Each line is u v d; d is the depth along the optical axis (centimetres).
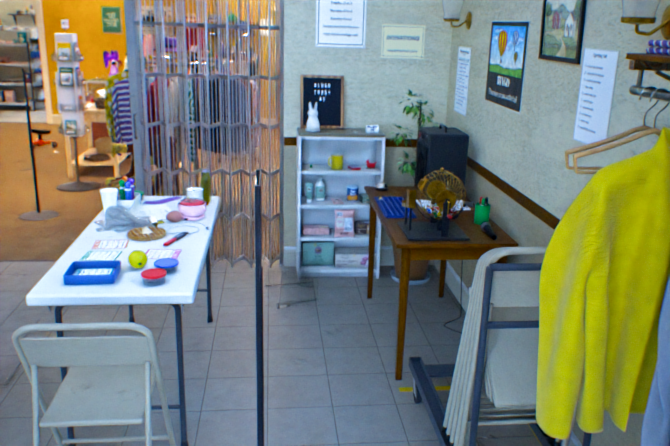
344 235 477.6
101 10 1063.4
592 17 265.4
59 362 223.8
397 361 346.2
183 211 345.4
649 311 160.3
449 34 470.8
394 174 496.0
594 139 263.4
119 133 603.3
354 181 491.1
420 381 316.0
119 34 1077.3
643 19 206.0
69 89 673.8
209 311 405.6
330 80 468.2
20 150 885.1
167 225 337.9
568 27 284.7
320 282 476.8
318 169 465.6
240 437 297.1
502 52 367.2
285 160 482.9
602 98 256.9
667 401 126.2
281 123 478.2
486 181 396.8
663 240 155.1
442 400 332.6
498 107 375.3
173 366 355.0
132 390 243.8
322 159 483.4
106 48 1081.1
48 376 340.6
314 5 454.0
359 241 505.4
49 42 1068.0
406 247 323.6
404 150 491.5
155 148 545.4
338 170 464.9
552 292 170.7
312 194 490.1
